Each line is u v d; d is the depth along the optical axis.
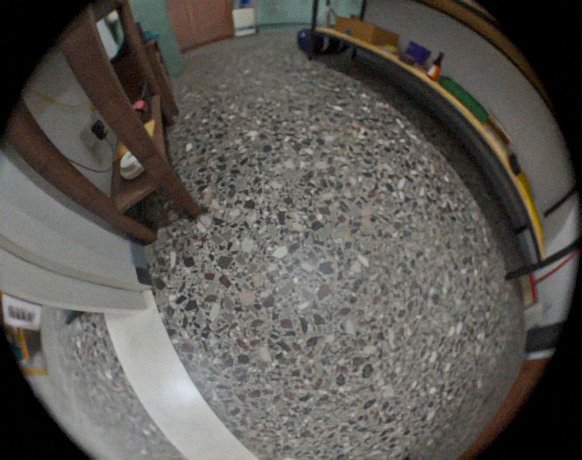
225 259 0.489
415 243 0.504
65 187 0.165
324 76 0.895
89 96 0.102
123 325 0.396
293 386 0.365
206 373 0.371
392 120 0.738
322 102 0.759
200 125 0.700
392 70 0.917
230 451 0.255
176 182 0.376
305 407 0.338
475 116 0.401
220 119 0.709
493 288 0.418
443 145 0.706
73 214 0.220
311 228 0.521
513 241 0.494
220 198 0.557
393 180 0.590
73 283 0.190
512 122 0.285
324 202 0.552
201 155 0.628
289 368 0.385
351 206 0.548
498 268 0.448
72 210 0.219
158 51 0.697
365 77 0.942
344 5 1.289
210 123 0.701
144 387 0.322
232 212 0.539
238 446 0.269
